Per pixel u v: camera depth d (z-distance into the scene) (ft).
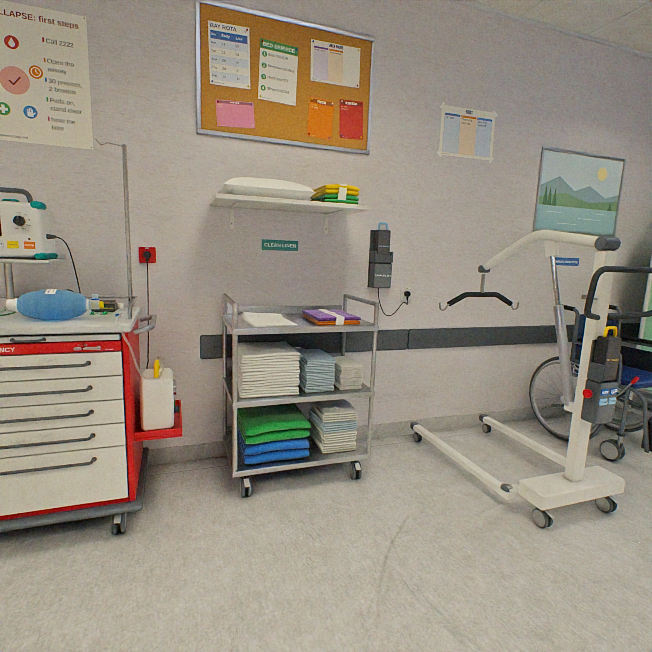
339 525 6.419
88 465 5.669
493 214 9.621
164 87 7.007
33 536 5.931
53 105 6.544
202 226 7.576
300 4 7.491
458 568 5.616
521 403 10.907
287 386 7.092
